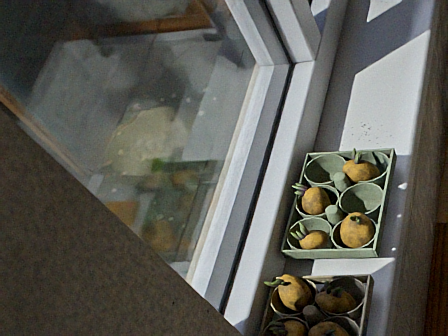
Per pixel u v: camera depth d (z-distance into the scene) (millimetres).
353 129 818
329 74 871
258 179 731
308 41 801
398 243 711
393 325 736
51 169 255
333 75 881
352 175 719
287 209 732
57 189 258
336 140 815
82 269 269
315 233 686
